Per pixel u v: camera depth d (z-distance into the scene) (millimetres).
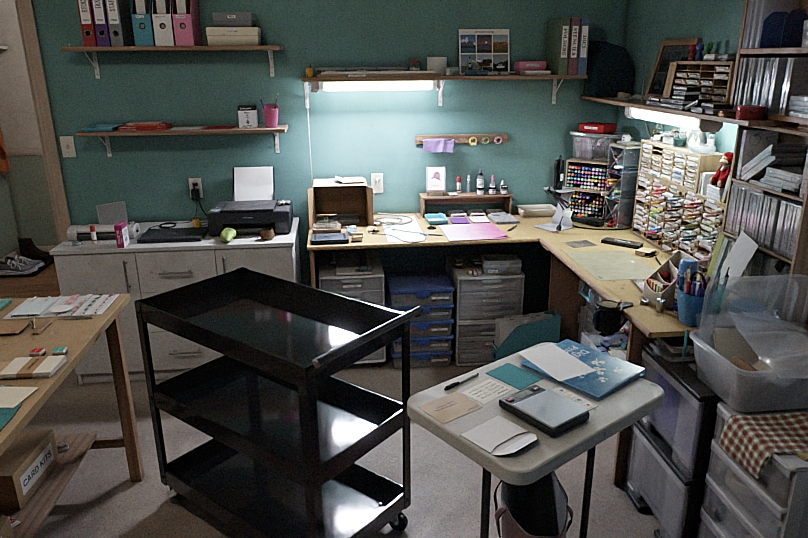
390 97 3645
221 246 3241
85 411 3164
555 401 1752
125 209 3543
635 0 3536
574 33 3408
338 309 2313
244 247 3256
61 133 3518
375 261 3605
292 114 3617
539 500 2243
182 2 3170
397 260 3954
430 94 3664
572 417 1675
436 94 3667
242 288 2555
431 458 2771
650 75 3403
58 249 3181
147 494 2556
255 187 3635
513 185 3884
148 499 2527
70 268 3206
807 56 2266
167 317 2134
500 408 1785
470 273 3478
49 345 2014
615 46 3500
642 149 3243
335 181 3621
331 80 3353
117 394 2503
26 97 5295
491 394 1858
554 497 2148
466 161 3807
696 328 2199
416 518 2411
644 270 2796
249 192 3627
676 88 2714
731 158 2568
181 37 3210
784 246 2224
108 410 3172
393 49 3566
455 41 3588
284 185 3737
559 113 3777
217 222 3356
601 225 3517
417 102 3670
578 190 3680
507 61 3618
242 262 3291
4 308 2319
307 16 3466
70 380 3472
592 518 2403
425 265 3984
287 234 3420
